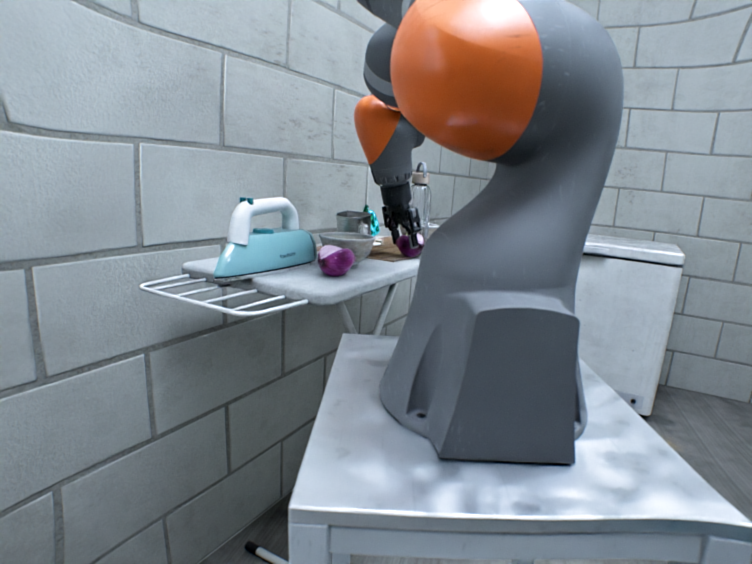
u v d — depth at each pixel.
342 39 1.423
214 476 1.251
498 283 0.437
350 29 1.449
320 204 1.468
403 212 1.141
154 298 1.003
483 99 0.394
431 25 0.391
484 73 0.383
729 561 0.366
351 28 1.452
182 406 1.119
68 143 0.783
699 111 2.349
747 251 2.359
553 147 0.440
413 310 0.509
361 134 1.074
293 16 1.216
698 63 2.312
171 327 1.055
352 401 0.525
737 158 2.307
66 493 0.881
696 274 2.498
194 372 1.136
